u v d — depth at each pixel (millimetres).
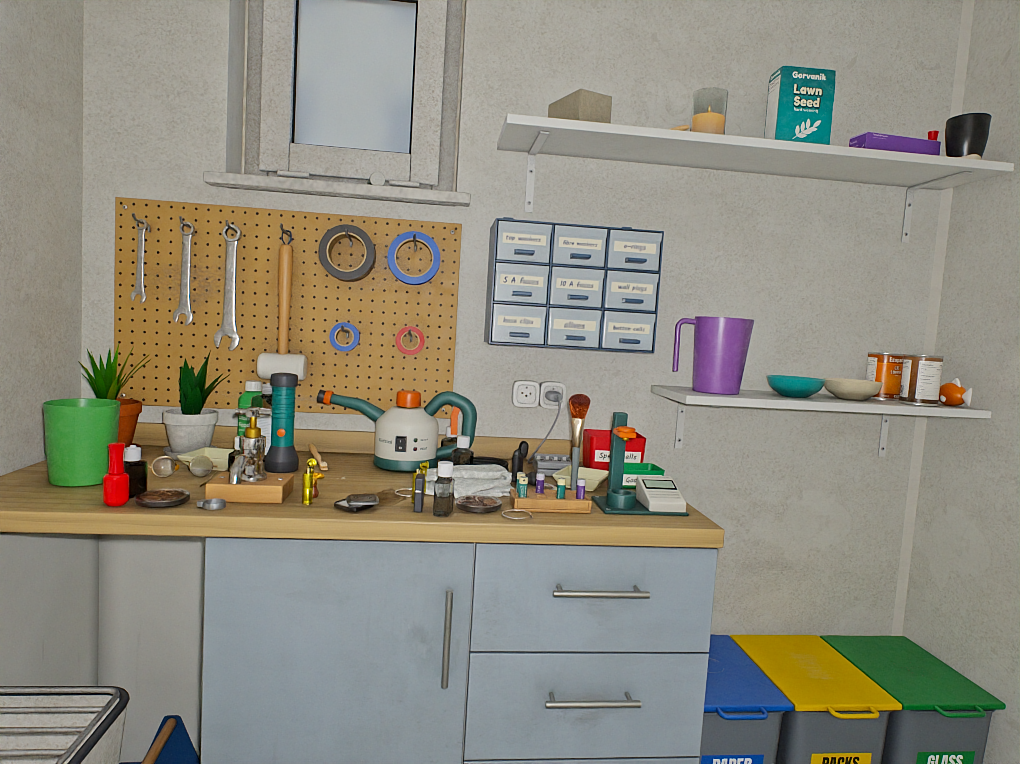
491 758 1092
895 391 1547
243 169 1553
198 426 1344
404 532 1029
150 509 1010
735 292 1593
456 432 1399
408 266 1481
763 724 1323
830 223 1604
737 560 1657
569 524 1064
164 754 1462
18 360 1224
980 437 1513
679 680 1117
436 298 1494
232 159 1484
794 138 1451
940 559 1612
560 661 1091
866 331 1640
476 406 1548
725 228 1576
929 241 1636
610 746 1114
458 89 1590
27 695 961
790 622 1688
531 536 1053
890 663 1518
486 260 1520
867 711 1341
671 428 1606
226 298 1397
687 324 1587
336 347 1425
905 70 1590
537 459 1418
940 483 1624
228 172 1461
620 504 1156
